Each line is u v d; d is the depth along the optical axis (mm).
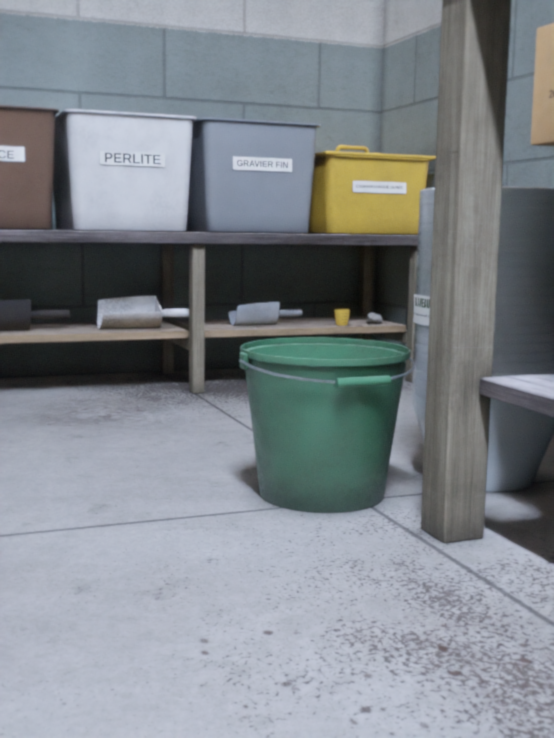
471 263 1264
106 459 1771
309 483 1441
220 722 833
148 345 2844
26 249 2672
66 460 1759
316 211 2635
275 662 950
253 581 1167
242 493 1556
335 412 1405
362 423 1423
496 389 1254
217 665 941
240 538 1329
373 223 2610
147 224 2384
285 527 1381
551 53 1703
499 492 1585
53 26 2608
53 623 1035
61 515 1423
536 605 1105
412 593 1136
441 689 899
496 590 1150
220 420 2148
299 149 2489
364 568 1218
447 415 1292
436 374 1317
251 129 2431
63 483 1601
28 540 1308
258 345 1600
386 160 2582
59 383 2623
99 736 807
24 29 2582
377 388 1420
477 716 849
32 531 1346
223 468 1717
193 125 2489
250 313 2641
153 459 1776
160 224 2396
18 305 2401
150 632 1016
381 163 2579
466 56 1214
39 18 2591
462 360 1282
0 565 1210
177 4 2720
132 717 839
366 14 2934
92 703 862
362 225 2599
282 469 1456
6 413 2192
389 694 887
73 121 2271
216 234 2429
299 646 987
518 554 1280
